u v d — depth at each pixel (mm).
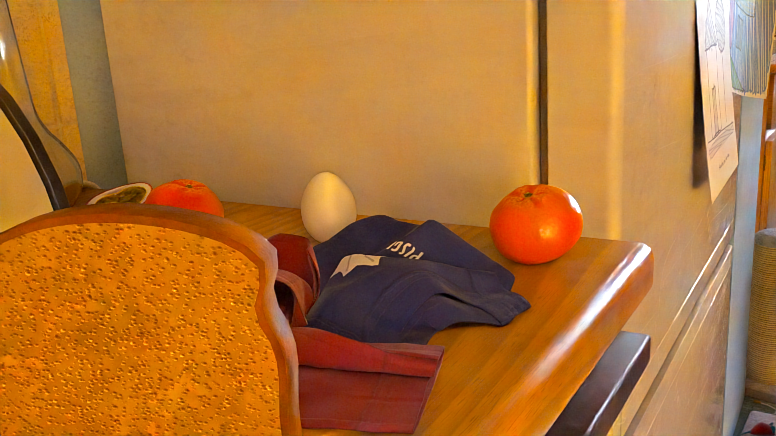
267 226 647
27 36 791
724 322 1186
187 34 773
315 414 323
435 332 403
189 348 239
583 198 587
